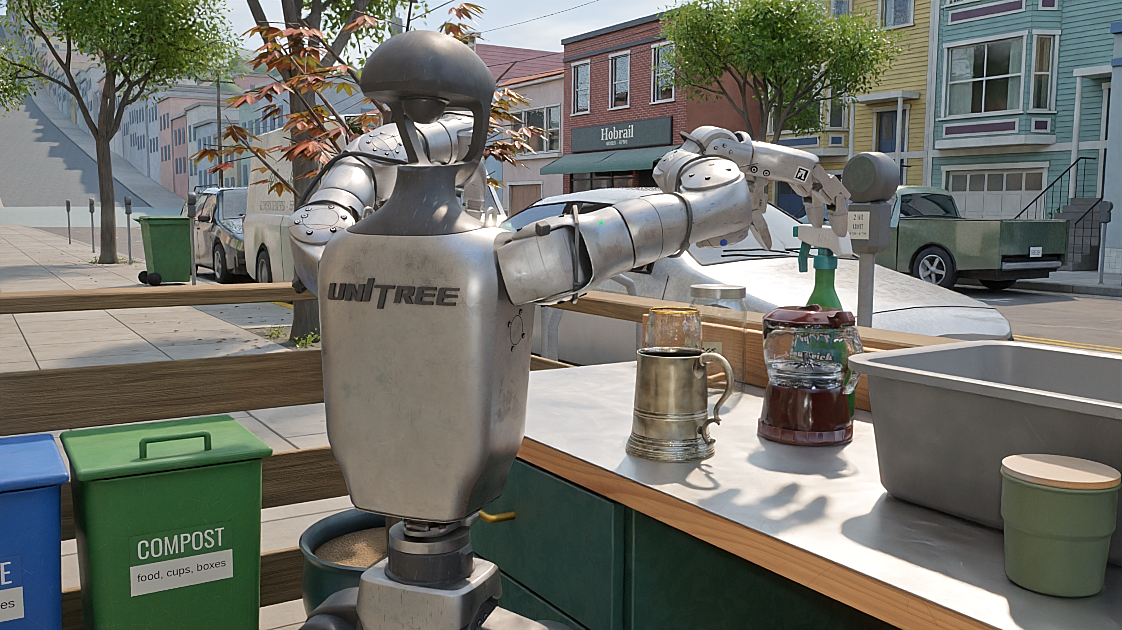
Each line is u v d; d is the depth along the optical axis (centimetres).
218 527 191.3
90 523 180.2
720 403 108.2
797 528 87.0
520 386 97.4
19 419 212.8
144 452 184.3
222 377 235.6
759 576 118.0
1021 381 108.1
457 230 91.1
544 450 118.3
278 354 242.6
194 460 186.0
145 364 225.8
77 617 223.1
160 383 228.0
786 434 118.5
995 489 85.3
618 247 91.6
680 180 101.8
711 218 93.9
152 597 186.3
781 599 120.5
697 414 110.8
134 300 219.7
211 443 191.5
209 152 207.3
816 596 124.0
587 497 110.7
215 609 193.2
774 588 119.7
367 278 93.0
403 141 101.2
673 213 92.9
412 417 93.1
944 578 75.4
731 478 103.2
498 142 196.3
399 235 92.3
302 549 210.2
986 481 86.0
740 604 116.7
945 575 76.0
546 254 90.5
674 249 94.3
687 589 111.8
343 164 111.7
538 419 131.6
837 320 115.4
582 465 111.1
